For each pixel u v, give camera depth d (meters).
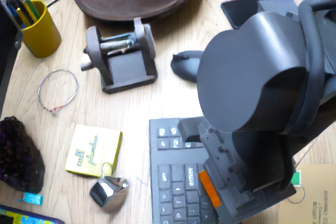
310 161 0.417
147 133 0.454
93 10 0.486
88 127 0.447
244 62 0.141
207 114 0.171
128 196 0.418
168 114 0.464
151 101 0.475
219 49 0.159
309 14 0.119
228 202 0.231
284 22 0.134
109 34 0.536
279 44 0.125
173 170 0.409
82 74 0.505
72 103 0.483
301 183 0.403
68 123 0.469
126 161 0.438
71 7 0.577
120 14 0.523
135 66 0.496
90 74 0.503
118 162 0.439
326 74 0.134
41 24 0.453
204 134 0.247
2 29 0.329
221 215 0.233
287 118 0.154
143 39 0.401
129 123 0.462
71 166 0.424
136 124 0.461
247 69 0.140
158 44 0.518
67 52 0.527
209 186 0.354
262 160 0.227
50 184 0.430
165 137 0.431
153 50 0.427
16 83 0.510
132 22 0.464
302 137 0.208
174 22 0.537
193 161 0.418
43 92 0.497
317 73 0.114
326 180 0.401
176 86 0.482
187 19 0.538
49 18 0.472
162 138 0.432
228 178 0.229
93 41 0.392
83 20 0.557
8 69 0.354
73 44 0.534
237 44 0.146
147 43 0.438
